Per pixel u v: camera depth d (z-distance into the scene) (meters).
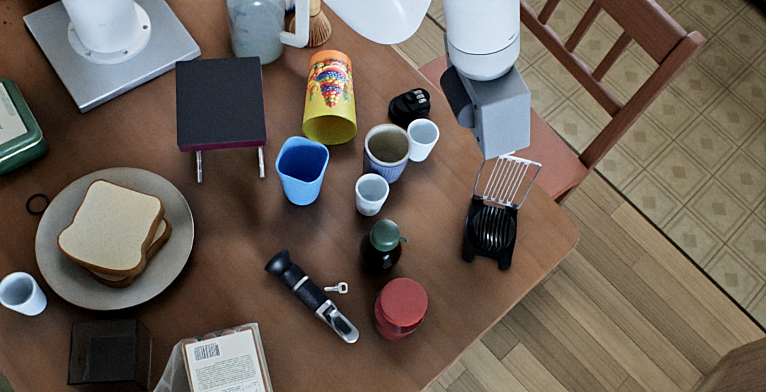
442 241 0.977
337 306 0.918
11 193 0.928
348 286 0.932
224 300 0.903
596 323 1.696
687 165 1.933
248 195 0.970
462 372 1.604
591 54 2.061
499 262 0.965
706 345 1.707
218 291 0.907
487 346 1.638
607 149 1.327
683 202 1.878
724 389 1.427
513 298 0.953
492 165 1.040
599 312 1.710
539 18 1.314
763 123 2.034
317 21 1.115
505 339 1.651
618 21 1.165
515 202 1.018
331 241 0.956
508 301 0.951
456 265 0.964
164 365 0.858
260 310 0.903
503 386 1.601
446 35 0.754
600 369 1.647
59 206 0.907
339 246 0.955
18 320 0.858
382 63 1.095
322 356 0.887
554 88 1.989
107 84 0.999
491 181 1.028
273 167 0.994
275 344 0.886
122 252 0.864
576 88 1.999
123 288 0.880
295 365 0.878
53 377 0.834
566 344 1.664
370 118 1.049
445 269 0.959
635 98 1.208
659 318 1.722
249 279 0.919
